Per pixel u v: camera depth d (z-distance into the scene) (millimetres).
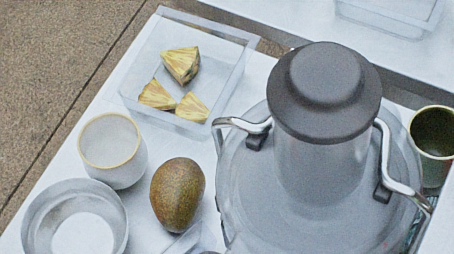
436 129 1003
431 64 1112
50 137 2163
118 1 2397
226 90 1113
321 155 632
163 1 2383
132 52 1160
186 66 1102
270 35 1189
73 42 2326
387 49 1131
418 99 1845
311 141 595
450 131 988
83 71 2267
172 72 1118
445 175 962
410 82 1115
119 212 996
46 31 2357
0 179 2099
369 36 1145
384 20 1159
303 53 597
